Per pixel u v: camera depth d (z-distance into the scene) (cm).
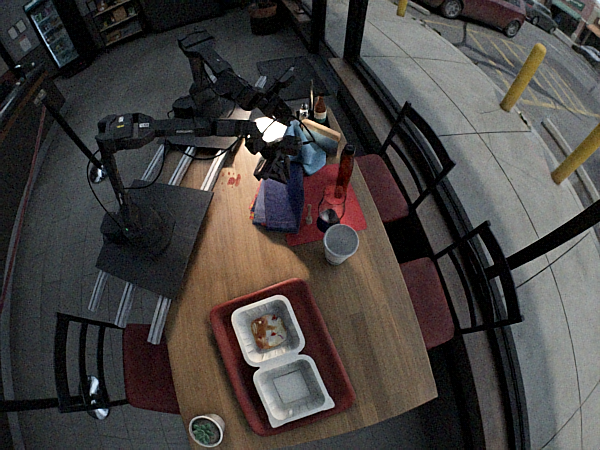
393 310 68.5
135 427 99.3
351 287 71.9
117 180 50.6
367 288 71.7
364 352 63.4
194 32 58.3
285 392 57.8
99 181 179.7
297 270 74.2
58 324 56.1
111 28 308.2
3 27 144.4
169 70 259.7
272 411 53.0
